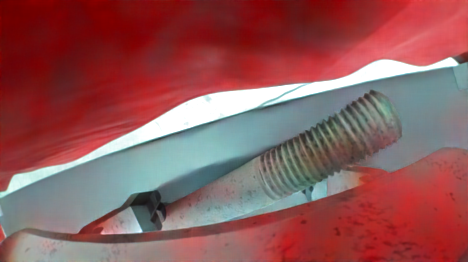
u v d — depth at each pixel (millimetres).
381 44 73
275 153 70
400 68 903
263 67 99
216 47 72
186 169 144
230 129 144
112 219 65
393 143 144
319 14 52
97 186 144
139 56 61
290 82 137
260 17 53
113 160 144
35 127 53
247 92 903
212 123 144
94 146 133
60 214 144
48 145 79
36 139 63
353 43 74
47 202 144
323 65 105
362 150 51
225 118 144
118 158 144
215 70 97
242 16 52
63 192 144
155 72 79
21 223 144
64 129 74
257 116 144
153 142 144
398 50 118
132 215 74
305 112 144
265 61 91
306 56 89
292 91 903
